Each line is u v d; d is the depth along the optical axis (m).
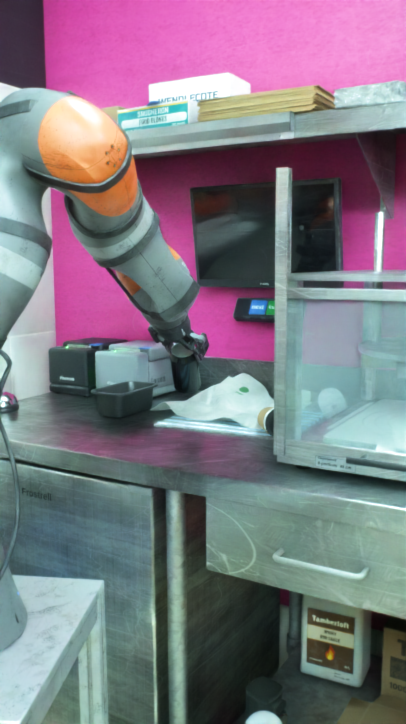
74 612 1.085
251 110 1.466
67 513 1.405
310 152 1.758
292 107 1.421
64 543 1.421
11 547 0.953
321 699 1.618
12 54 2.038
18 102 0.960
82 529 1.390
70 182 0.964
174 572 1.294
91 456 1.339
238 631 1.652
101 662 1.184
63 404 1.811
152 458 1.310
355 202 1.716
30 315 2.173
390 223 1.679
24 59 2.081
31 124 0.941
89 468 1.346
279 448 1.218
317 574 1.145
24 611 1.055
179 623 1.309
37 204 1.015
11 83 2.043
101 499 1.353
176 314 1.290
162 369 1.897
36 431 1.524
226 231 1.811
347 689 1.655
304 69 1.738
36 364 2.211
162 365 1.896
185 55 1.904
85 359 1.878
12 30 2.031
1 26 1.994
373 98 1.335
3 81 2.016
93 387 1.911
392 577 1.079
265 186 1.723
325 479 1.178
